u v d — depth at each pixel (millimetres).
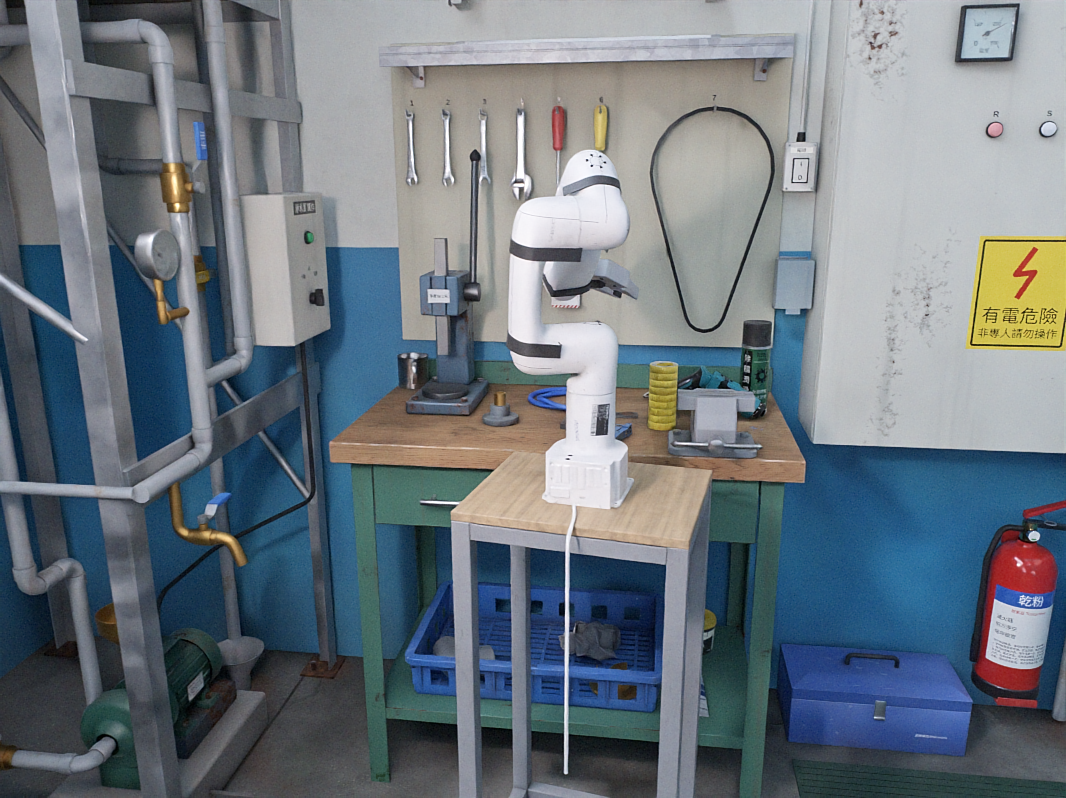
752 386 1945
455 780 2031
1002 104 1723
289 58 2061
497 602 2433
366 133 2140
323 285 2018
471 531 1358
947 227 1798
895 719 2102
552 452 1401
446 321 1966
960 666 2285
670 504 1381
